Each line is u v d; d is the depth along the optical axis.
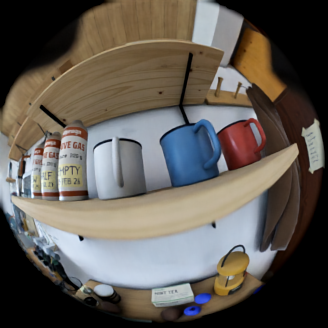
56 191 0.145
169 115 0.369
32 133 0.278
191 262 0.221
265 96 0.199
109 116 0.343
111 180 0.117
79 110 0.258
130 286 0.173
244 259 0.104
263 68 0.266
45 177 0.130
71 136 0.156
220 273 0.109
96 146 0.131
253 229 0.235
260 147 0.107
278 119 0.186
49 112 0.185
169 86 0.273
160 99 0.325
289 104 0.151
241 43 0.263
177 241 0.250
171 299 0.081
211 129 0.095
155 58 0.173
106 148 0.127
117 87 0.235
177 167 0.134
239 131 0.141
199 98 0.341
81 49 0.326
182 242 0.249
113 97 0.266
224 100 0.375
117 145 0.096
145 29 0.353
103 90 0.227
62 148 0.143
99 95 0.239
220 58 0.162
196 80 0.255
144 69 0.200
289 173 0.131
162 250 0.241
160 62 0.186
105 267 0.204
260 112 0.236
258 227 0.233
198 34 0.358
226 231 0.249
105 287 0.109
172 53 0.162
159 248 0.244
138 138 0.344
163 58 0.175
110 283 0.167
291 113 0.160
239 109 0.392
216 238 0.245
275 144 0.191
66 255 0.188
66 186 0.127
